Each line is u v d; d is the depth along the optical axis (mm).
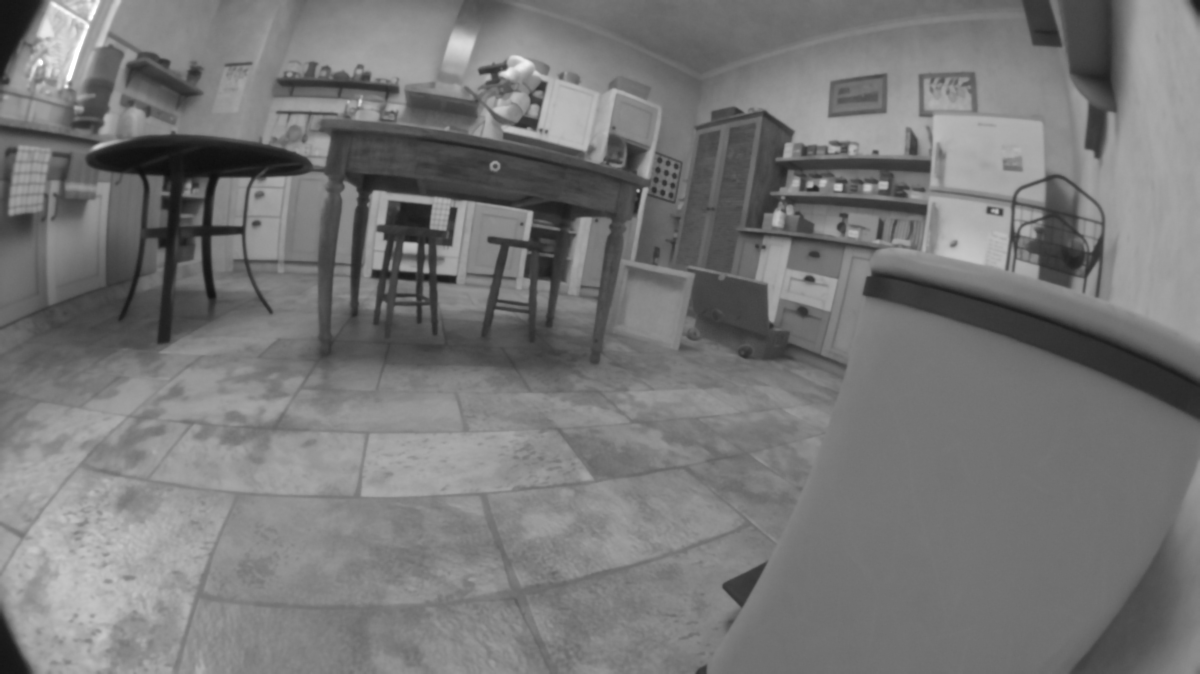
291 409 684
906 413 194
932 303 178
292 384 791
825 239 2243
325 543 396
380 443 684
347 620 300
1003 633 99
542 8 2963
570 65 3386
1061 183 1062
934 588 152
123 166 519
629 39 3501
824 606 222
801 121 2926
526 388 1164
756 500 756
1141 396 56
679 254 3835
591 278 3715
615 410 1126
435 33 2628
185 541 250
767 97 3252
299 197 2200
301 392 770
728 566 547
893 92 2067
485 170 1099
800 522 261
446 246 2918
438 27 2615
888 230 2108
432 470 653
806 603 236
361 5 2126
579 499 675
